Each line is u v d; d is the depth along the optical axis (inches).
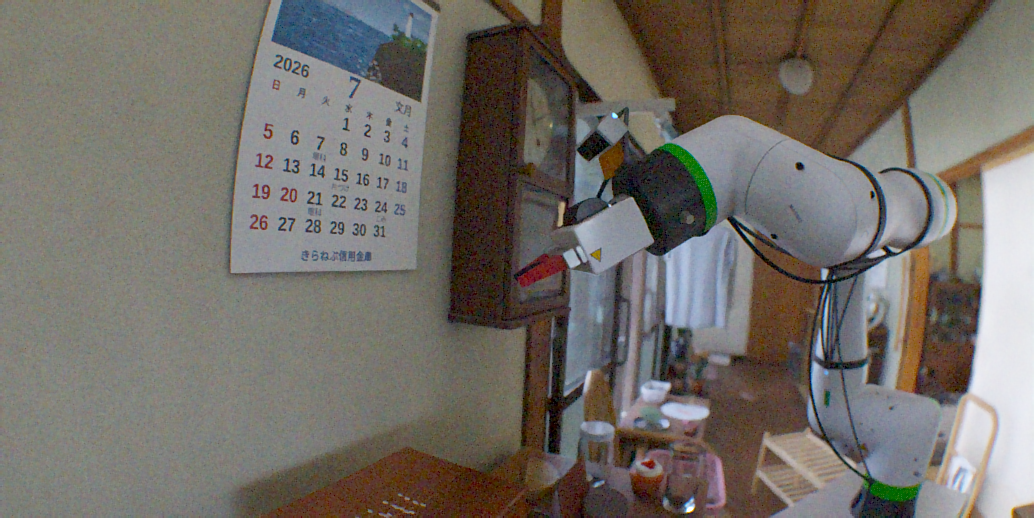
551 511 28.43
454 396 31.48
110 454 9.35
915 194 14.96
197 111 13.16
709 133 15.91
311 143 18.81
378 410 24.15
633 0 69.63
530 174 27.87
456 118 29.97
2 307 5.61
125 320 10.83
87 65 8.00
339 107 20.13
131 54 9.71
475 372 34.08
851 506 22.76
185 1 11.24
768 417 127.39
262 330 17.05
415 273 27.11
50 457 6.64
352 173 21.49
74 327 8.67
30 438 5.96
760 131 14.94
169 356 12.61
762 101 109.91
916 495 18.62
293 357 18.67
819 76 85.35
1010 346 36.24
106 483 8.82
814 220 12.06
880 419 21.86
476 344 34.08
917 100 72.37
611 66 66.16
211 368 14.47
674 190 15.08
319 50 18.32
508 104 28.50
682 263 114.54
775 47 77.32
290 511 13.76
